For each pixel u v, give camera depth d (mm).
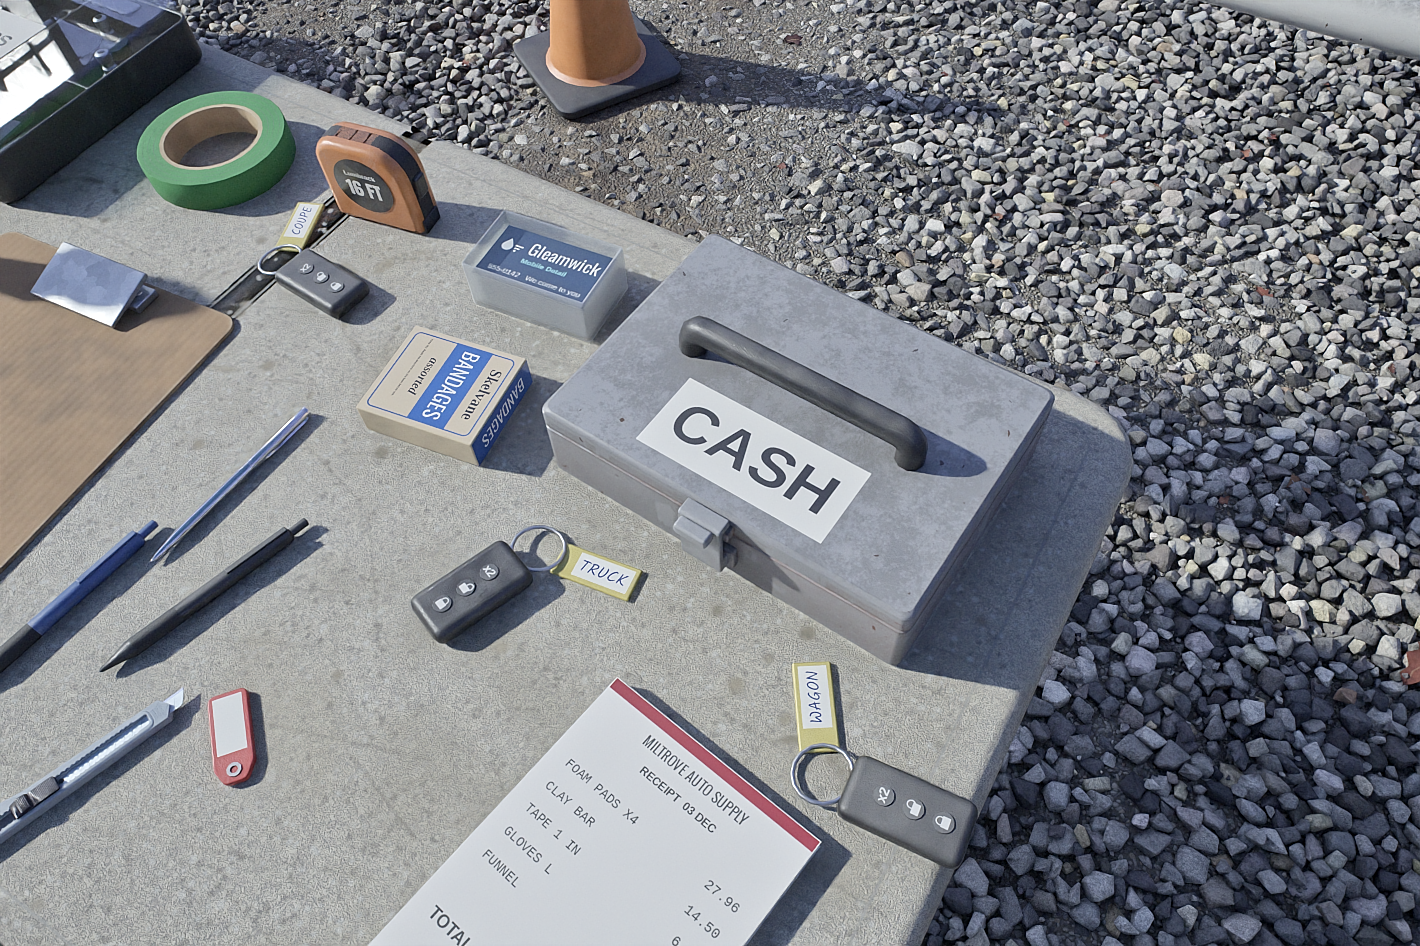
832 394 578
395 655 595
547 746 562
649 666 586
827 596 563
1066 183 1879
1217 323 1696
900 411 603
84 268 751
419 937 501
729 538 572
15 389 708
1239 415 1585
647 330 643
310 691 584
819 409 606
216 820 546
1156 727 1319
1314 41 2105
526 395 697
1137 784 1283
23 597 623
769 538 559
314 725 573
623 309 737
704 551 587
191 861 534
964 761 551
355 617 609
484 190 811
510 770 556
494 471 663
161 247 786
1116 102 2014
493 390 668
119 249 786
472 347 689
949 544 553
